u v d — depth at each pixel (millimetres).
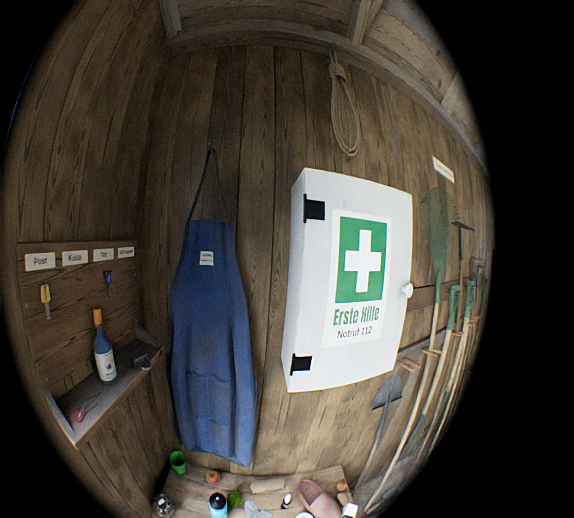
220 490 416
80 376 215
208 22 478
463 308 393
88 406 171
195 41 476
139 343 453
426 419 406
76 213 251
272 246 519
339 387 484
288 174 500
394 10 215
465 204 396
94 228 314
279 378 503
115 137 352
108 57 239
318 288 342
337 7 342
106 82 264
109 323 342
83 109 218
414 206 455
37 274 135
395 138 461
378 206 329
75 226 250
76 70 159
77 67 159
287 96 498
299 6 390
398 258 323
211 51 519
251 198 509
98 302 308
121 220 423
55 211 189
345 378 335
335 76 425
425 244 449
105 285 339
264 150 505
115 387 258
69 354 189
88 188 283
